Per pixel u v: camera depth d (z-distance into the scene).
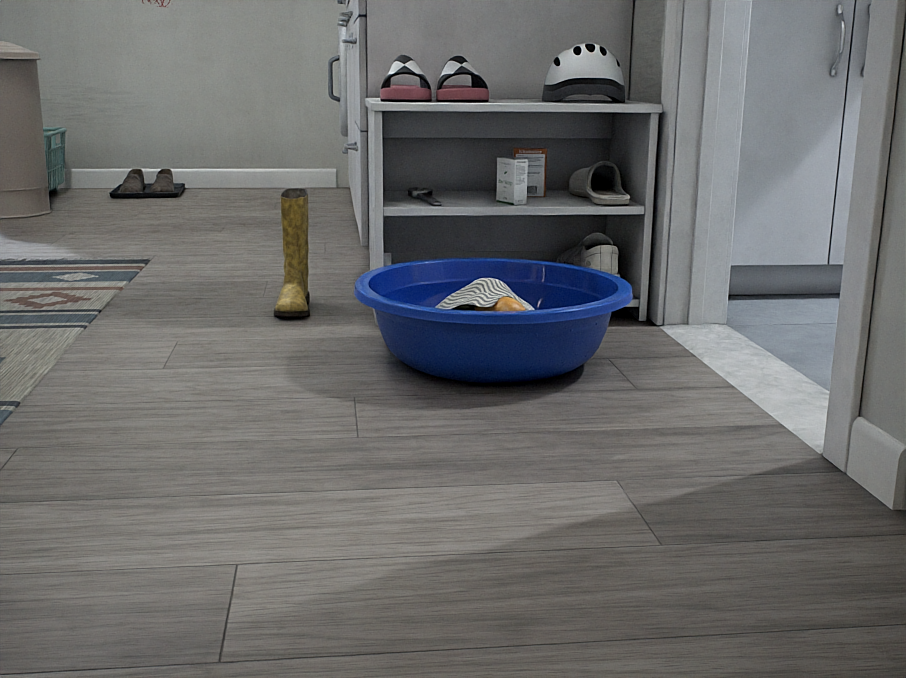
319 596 1.061
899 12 1.248
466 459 1.435
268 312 2.272
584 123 2.383
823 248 2.420
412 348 1.755
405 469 1.397
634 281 2.242
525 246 2.470
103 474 1.369
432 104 2.041
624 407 1.662
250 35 4.414
